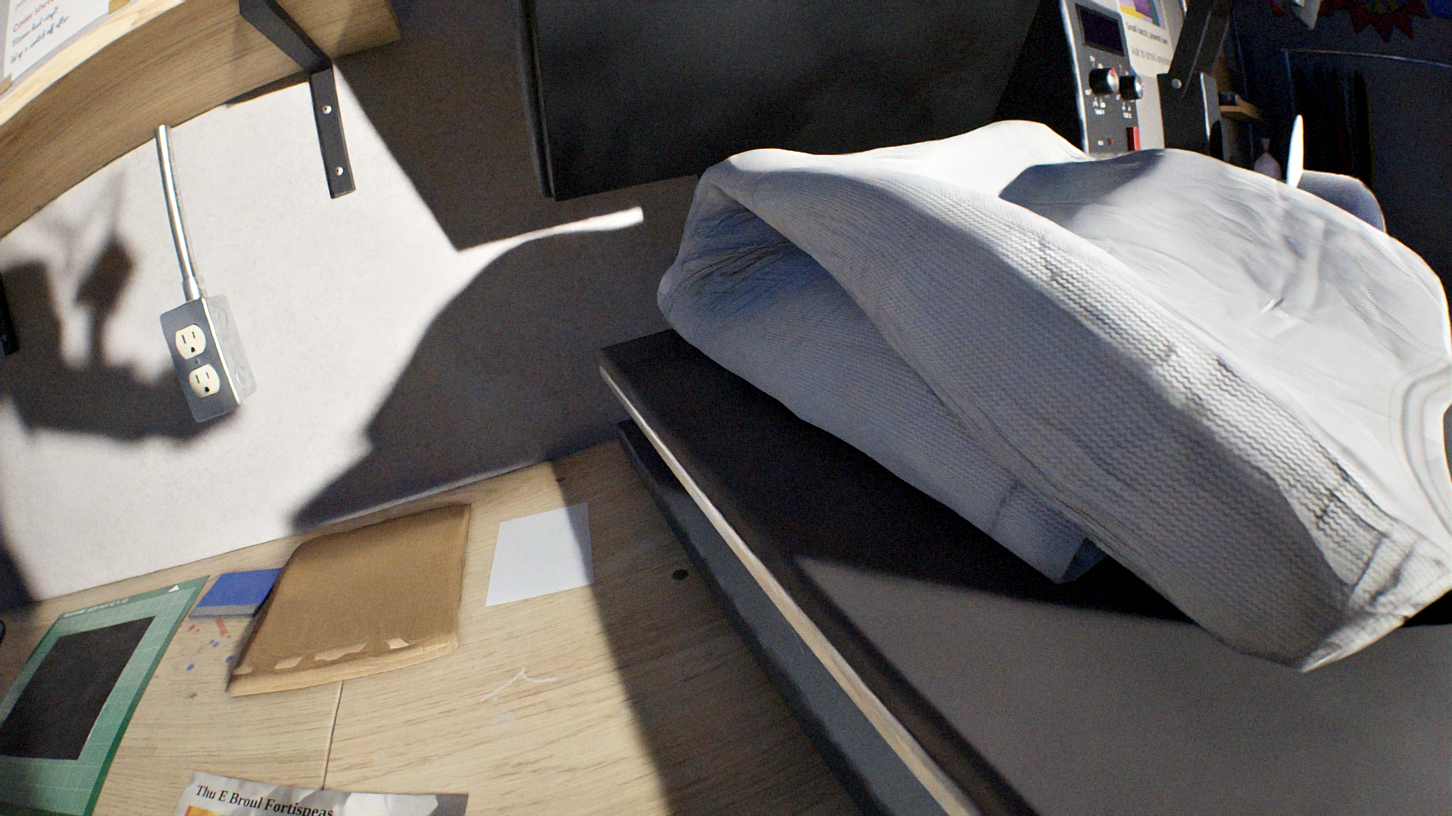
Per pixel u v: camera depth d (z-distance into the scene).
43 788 0.103
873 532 0.111
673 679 0.251
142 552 0.396
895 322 0.119
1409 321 0.066
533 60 0.241
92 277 0.318
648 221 0.510
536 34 0.217
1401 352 0.068
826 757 0.172
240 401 0.377
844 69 0.294
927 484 0.107
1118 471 0.064
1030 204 0.247
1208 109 0.368
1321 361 0.091
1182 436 0.057
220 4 0.197
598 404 0.543
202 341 0.349
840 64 0.290
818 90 0.303
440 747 0.219
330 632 0.301
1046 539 0.077
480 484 0.507
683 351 0.270
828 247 0.150
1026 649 0.070
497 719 0.236
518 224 0.470
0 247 0.247
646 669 0.260
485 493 0.487
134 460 0.377
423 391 0.480
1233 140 1.019
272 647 0.285
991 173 0.269
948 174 0.267
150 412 0.377
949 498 0.101
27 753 0.121
